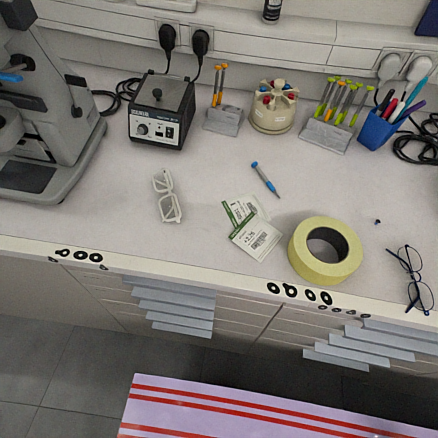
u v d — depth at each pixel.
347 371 1.164
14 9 0.463
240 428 0.644
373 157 0.767
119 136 0.762
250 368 1.341
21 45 0.515
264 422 0.651
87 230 0.619
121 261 0.587
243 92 0.878
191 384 0.678
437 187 0.724
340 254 0.606
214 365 1.339
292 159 0.752
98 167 0.706
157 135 0.712
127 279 0.634
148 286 0.633
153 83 0.729
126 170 0.706
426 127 0.830
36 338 1.368
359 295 0.577
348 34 0.689
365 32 0.695
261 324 0.834
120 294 0.809
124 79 0.877
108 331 1.392
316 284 0.583
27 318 1.409
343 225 0.599
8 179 0.640
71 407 1.244
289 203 0.681
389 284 0.592
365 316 0.575
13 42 0.503
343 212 0.675
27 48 0.526
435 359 0.803
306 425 0.653
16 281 0.845
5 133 0.545
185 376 1.313
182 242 0.615
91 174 0.695
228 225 0.642
